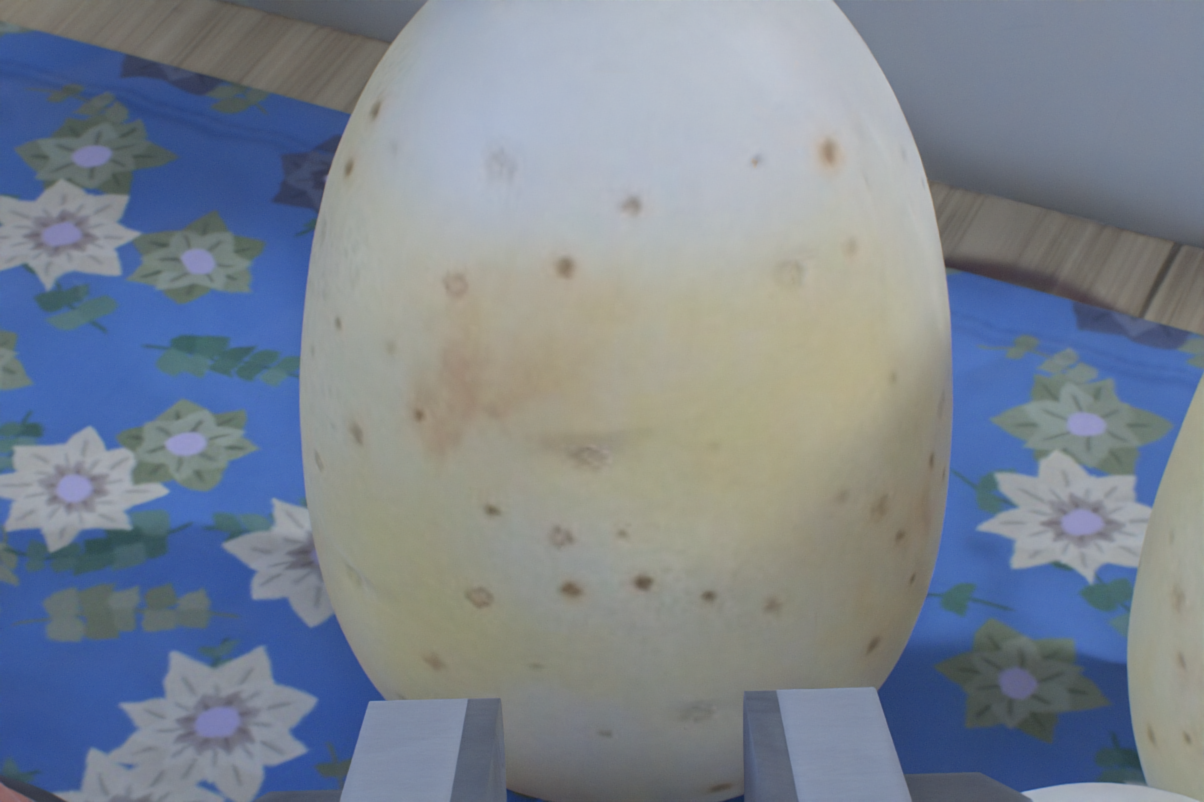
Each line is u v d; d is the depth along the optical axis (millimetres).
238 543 385
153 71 460
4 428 401
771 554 308
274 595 378
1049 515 390
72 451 398
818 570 311
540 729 325
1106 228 435
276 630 374
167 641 372
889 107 305
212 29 470
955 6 455
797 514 306
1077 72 453
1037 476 395
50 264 426
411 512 310
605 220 291
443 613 316
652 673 316
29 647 372
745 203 291
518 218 292
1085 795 221
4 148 446
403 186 298
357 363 307
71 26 470
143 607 377
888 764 151
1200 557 298
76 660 370
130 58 463
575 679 318
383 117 301
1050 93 457
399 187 298
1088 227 435
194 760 359
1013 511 390
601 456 301
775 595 311
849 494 308
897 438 310
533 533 306
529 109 291
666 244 291
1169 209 461
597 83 289
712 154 290
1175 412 404
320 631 374
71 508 390
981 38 456
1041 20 450
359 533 317
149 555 384
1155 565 308
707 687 317
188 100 455
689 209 291
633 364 296
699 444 300
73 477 394
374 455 309
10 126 450
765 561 308
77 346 413
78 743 361
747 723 163
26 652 371
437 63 297
